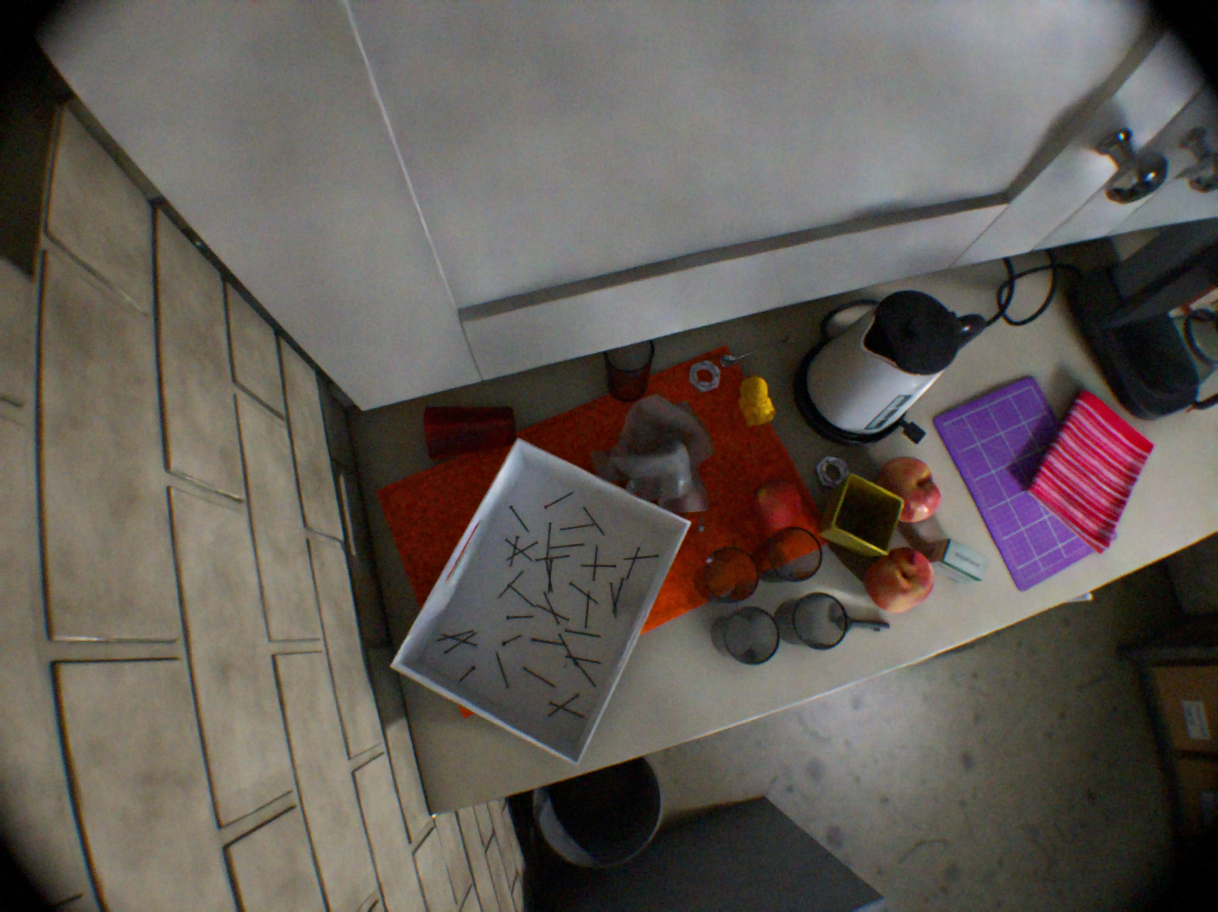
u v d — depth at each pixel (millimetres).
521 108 189
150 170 157
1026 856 1595
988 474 945
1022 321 921
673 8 168
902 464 870
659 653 857
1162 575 1834
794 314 1009
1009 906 1556
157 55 127
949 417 968
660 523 855
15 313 298
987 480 942
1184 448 978
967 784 1649
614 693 841
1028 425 971
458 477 909
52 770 246
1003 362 1003
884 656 867
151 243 475
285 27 133
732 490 920
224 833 370
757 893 1101
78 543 314
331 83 152
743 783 1635
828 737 1675
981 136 267
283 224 194
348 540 793
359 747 636
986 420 970
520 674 835
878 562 847
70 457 324
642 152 224
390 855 621
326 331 261
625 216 259
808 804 1625
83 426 341
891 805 1629
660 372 967
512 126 195
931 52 208
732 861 1279
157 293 464
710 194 260
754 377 936
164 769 328
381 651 801
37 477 297
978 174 299
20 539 270
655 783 1372
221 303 582
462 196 220
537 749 817
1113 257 1078
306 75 147
